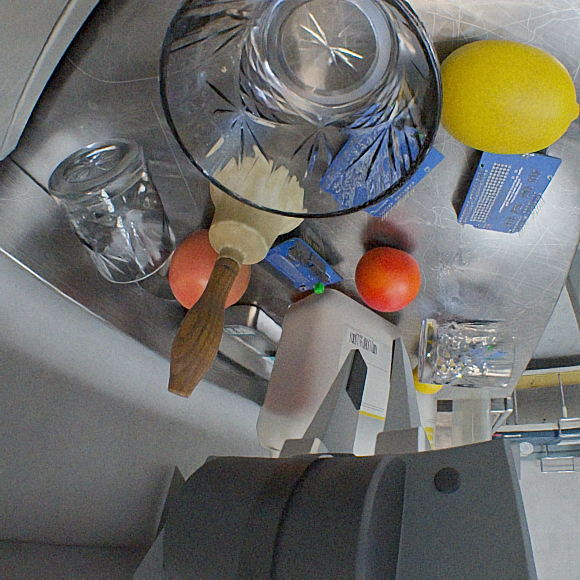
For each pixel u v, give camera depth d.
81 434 0.291
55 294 0.293
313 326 0.289
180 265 0.228
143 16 0.120
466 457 0.055
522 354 0.360
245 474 0.060
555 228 0.180
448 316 0.317
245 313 0.376
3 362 0.229
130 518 0.314
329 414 0.115
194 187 0.233
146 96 0.165
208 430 0.476
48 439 0.254
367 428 0.261
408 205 0.205
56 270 0.276
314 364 0.263
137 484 0.339
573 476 1.813
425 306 0.310
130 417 0.356
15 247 0.236
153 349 0.382
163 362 0.422
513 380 0.450
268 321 0.398
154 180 0.233
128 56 0.141
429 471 0.057
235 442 0.528
